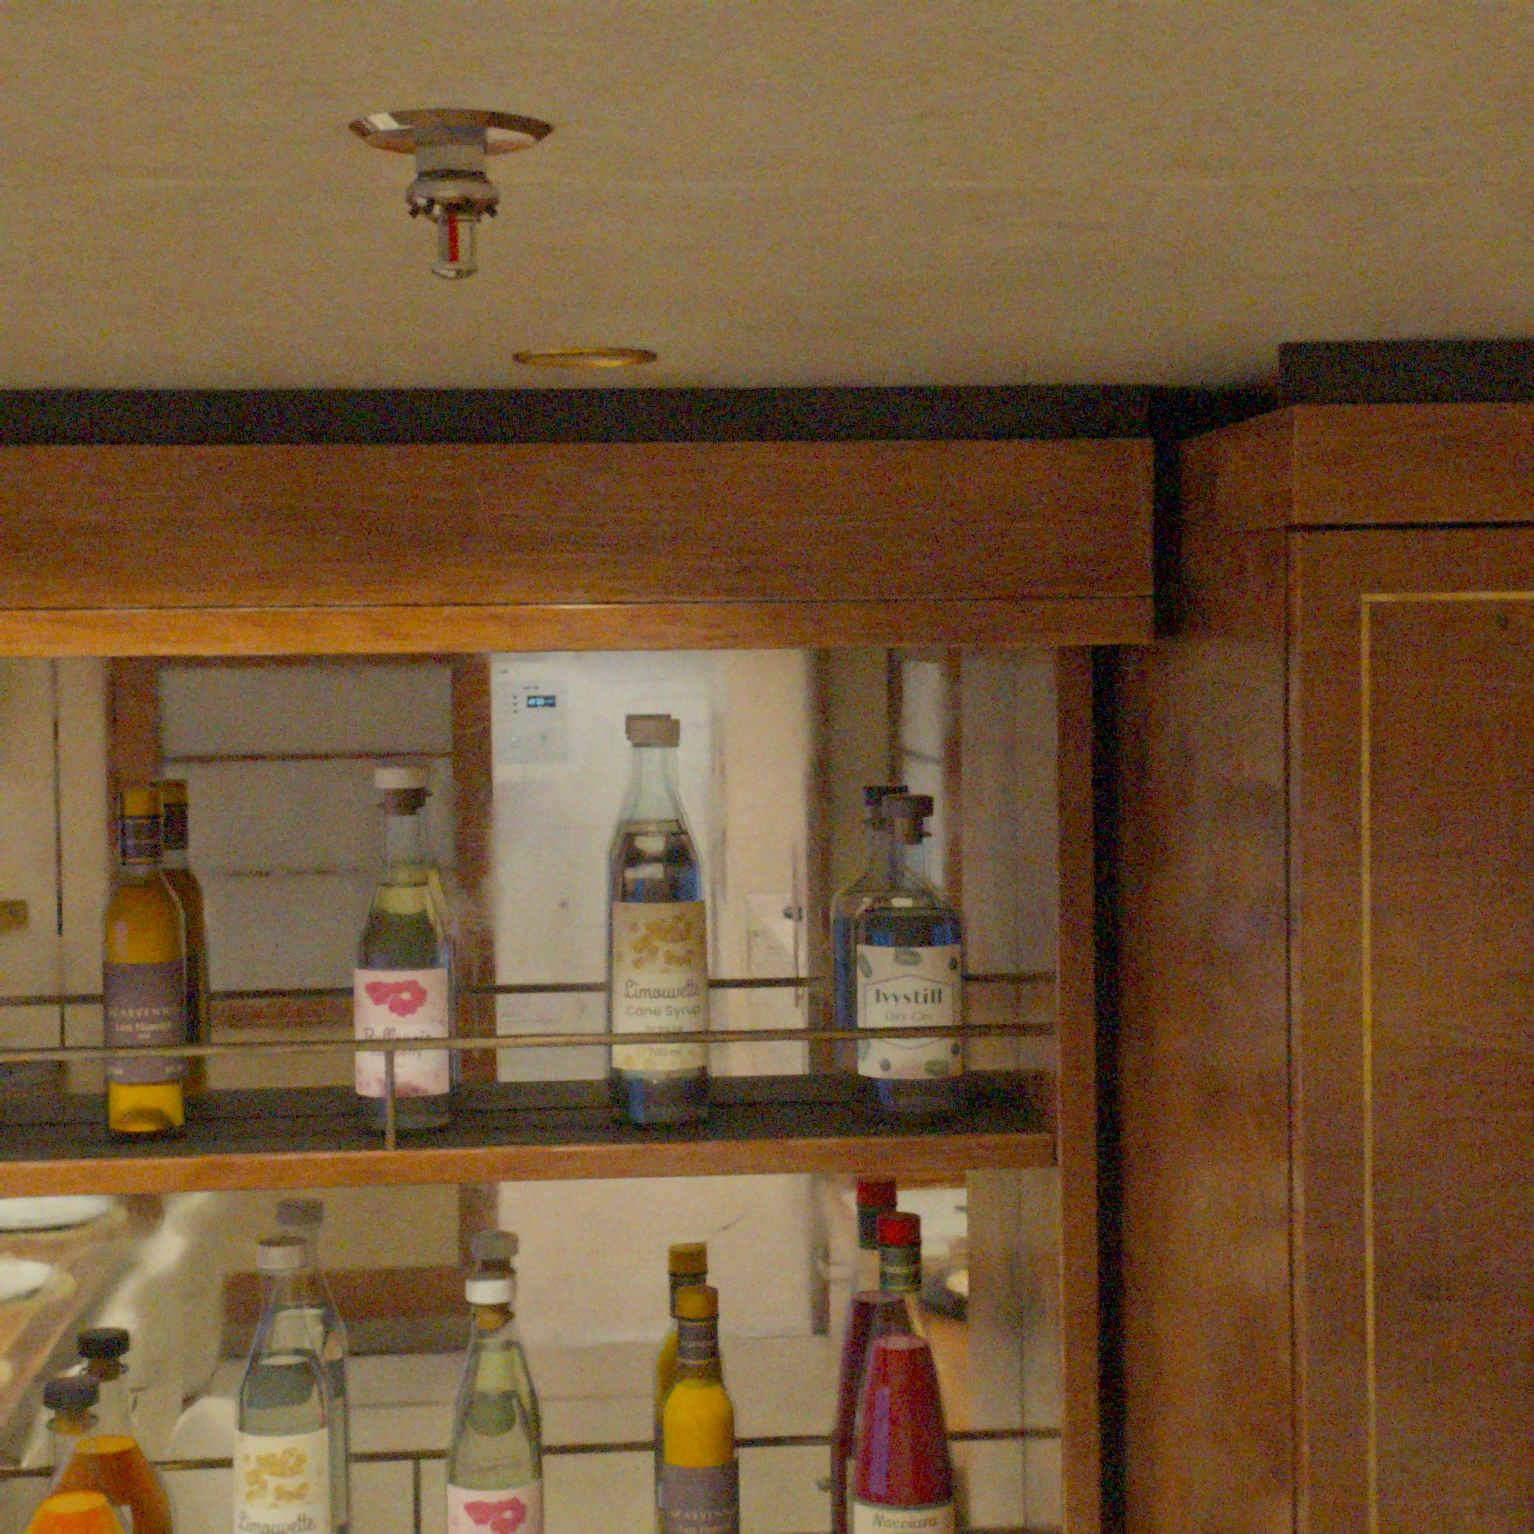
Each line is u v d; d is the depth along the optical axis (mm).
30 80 747
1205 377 1666
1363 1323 1475
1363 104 805
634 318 1312
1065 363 1564
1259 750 1529
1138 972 1851
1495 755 1467
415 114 791
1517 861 1470
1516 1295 1480
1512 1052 1474
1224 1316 1634
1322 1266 1472
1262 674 1520
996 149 867
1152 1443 1839
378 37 695
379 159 871
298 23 679
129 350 1436
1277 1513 1526
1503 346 1478
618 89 764
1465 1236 1477
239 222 1000
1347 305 1305
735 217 999
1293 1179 1483
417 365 1527
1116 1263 1942
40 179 913
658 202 962
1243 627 1559
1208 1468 1684
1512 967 1472
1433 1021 1471
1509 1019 1474
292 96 770
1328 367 1471
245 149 852
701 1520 1952
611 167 890
